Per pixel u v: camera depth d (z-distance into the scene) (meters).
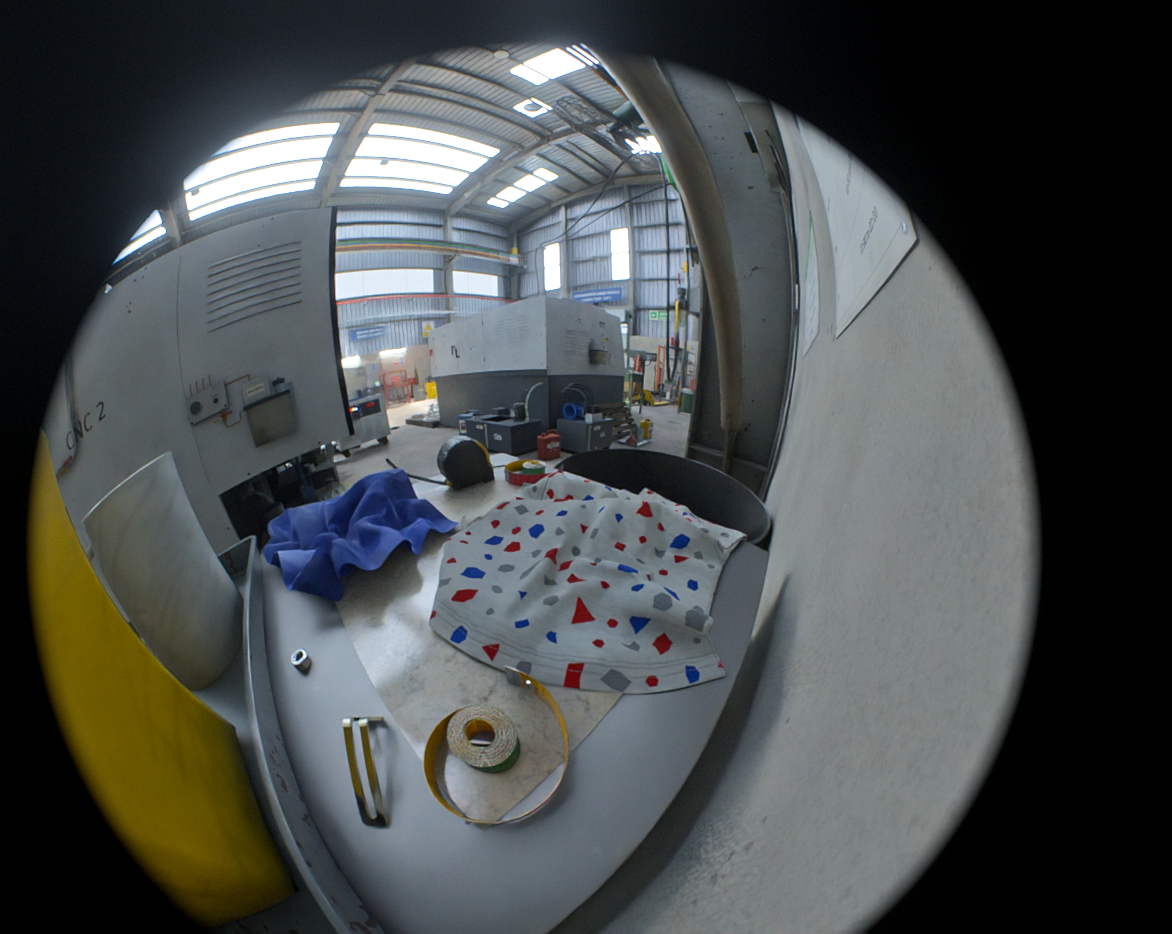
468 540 0.265
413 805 0.096
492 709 0.127
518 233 9.405
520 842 0.085
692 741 0.119
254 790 0.071
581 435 2.583
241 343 0.491
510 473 0.381
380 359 9.065
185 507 0.109
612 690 0.150
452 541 0.260
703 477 0.804
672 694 0.145
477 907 0.055
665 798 0.096
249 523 1.019
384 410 3.384
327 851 0.059
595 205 6.342
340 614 0.199
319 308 0.652
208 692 0.110
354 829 0.078
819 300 0.207
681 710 0.136
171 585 0.091
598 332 2.627
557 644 0.173
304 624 0.188
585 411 2.580
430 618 0.190
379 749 0.119
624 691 0.149
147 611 0.069
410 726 0.132
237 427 0.637
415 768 0.113
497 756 0.107
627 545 0.247
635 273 7.741
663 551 0.249
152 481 0.070
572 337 2.417
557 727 0.135
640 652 0.163
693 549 0.241
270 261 0.370
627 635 0.178
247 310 0.433
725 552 0.235
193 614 0.109
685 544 0.241
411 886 0.059
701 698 0.140
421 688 0.153
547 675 0.158
